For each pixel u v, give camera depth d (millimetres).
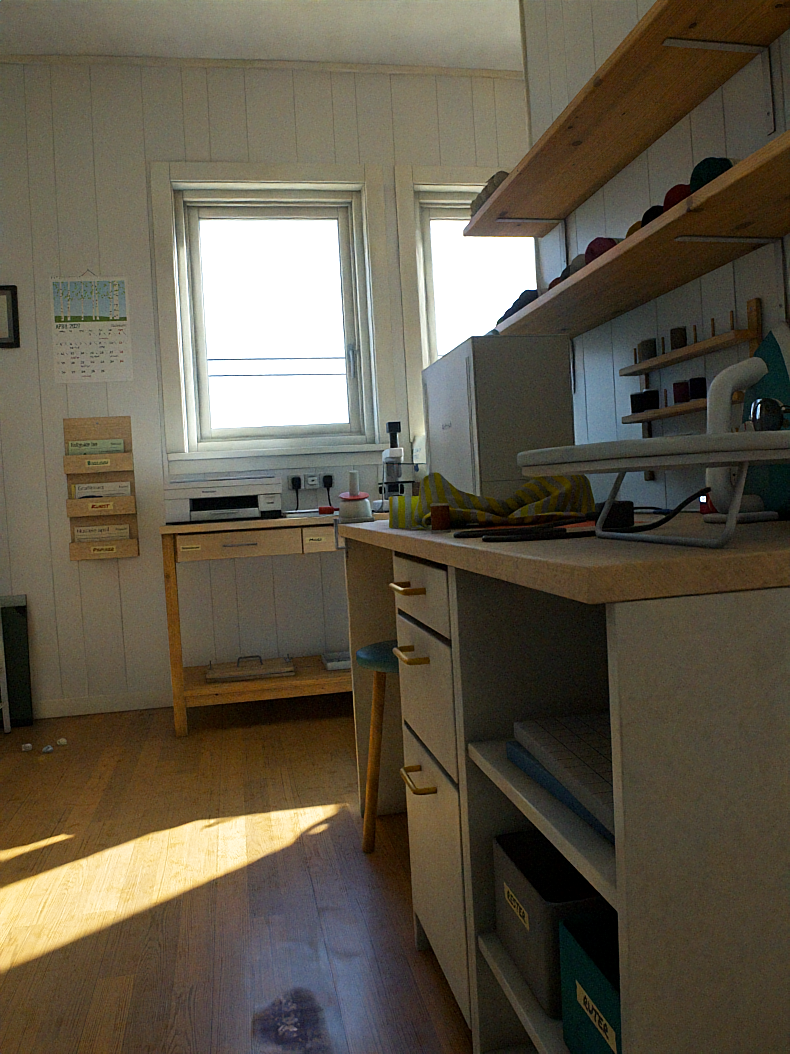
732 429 1231
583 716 989
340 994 1333
